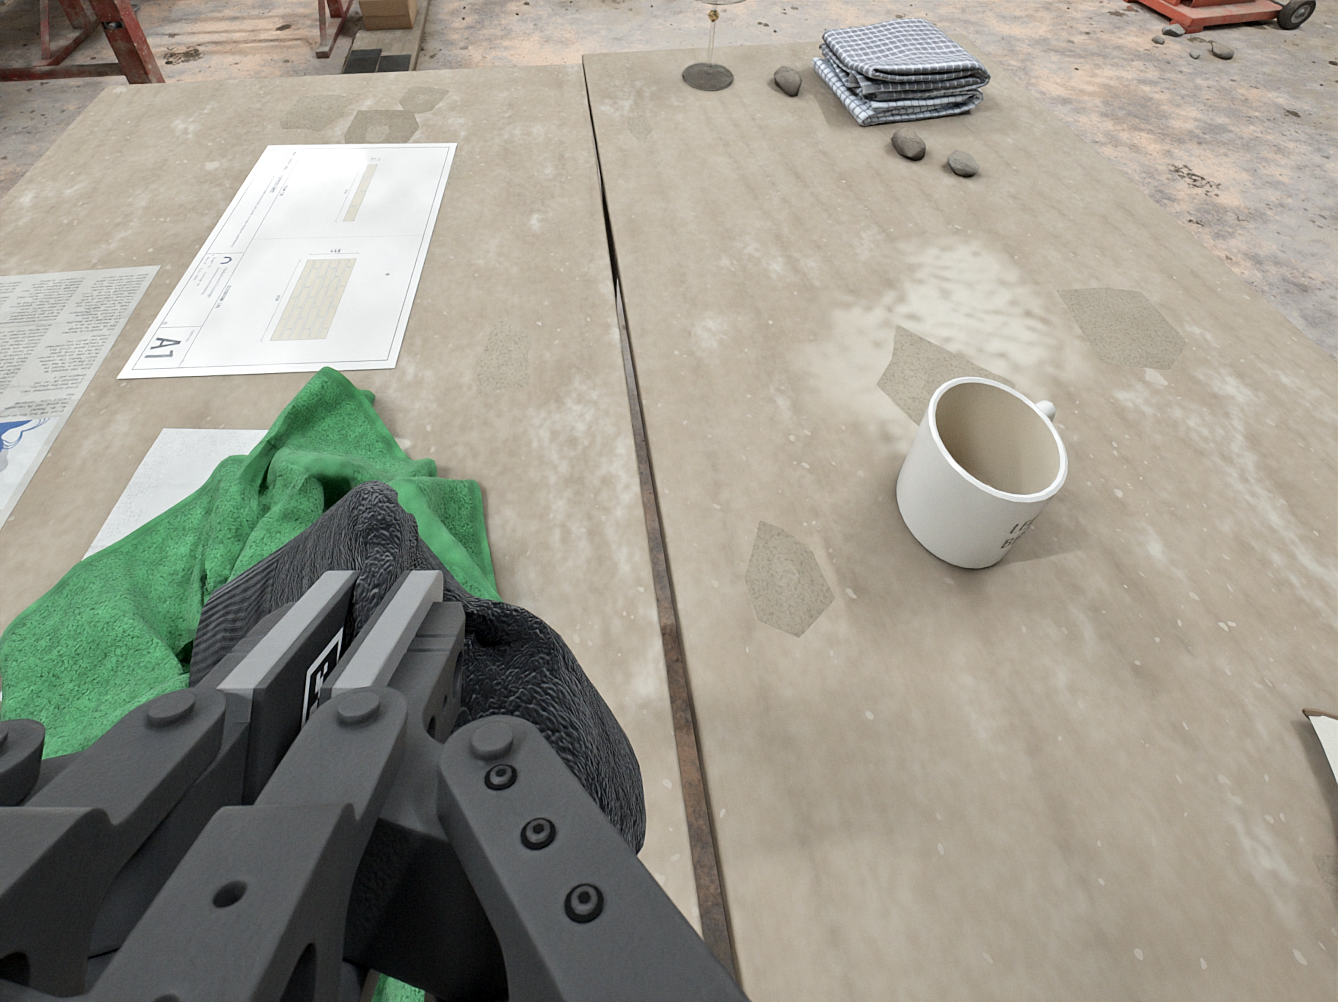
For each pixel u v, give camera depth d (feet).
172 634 1.280
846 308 2.000
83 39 7.844
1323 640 1.360
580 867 0.214
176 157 2.442
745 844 1.097
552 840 0.223
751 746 1.195
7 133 6.409
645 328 1.914
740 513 1.516
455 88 2.883
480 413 1.686
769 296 2.026
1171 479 1.617
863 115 2.742
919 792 1.156
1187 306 2.057
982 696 1.266
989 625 1.359
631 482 1.562
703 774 1.188
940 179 2.509
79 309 1.891
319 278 2.011
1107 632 1.357
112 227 2.151
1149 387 1.821
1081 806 1.149
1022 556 1.466
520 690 0.419
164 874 0.257
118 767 0.252
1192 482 1.613
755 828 1.113
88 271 2.002
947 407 1.500
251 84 2.847
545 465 1.587
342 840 0.216
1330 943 1.036
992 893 1.064
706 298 2.010
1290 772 1.195
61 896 0.205
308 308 1.921
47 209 2.204
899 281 2.094
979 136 2.744
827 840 1.105
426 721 0.314
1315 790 1.177
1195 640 1.352
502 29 8.478
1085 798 1.157
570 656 0.450
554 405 1.711
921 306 2.017
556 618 1.340
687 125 2.728
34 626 1.247
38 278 1.973
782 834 1.108
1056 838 1.117
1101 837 1.120
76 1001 0.181
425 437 1.630
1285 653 1.340
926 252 2.200
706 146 2.618
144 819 0.238
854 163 2.567
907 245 2.223
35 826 0.208
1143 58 8.509
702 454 1.623
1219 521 1.542
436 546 1.292
